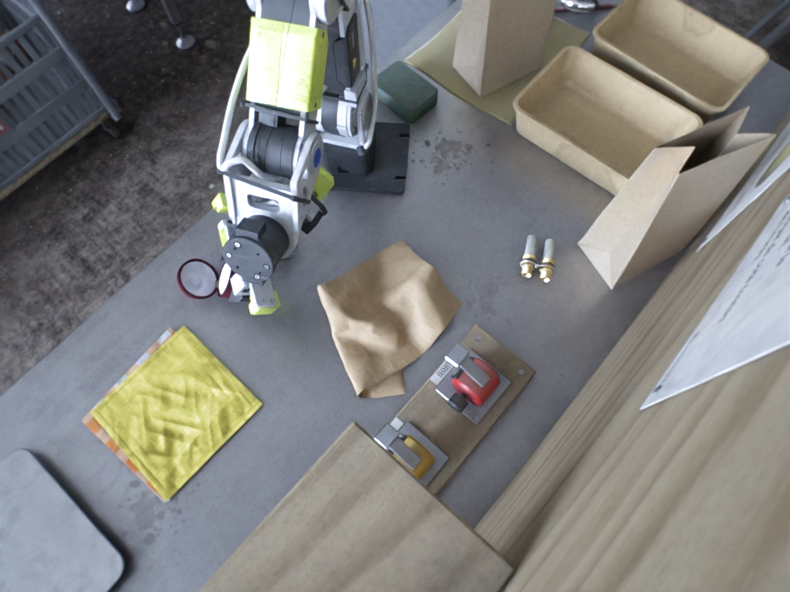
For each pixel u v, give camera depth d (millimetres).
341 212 804
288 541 330
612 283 738
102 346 731
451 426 669
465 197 810
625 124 854
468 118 867
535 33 825
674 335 416
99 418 688
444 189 816
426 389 688
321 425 685
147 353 722
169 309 750
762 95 877
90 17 2241
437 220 796
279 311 746
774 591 116
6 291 1754
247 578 323
